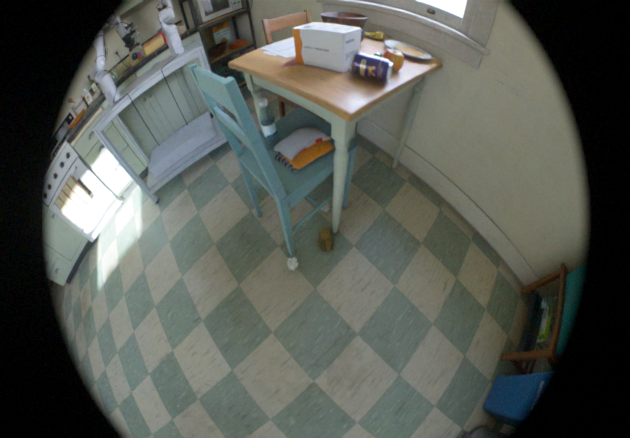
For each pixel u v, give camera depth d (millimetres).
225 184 1293
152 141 1282
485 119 650
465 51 515
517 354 526
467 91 647
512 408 328
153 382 668
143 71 855
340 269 994
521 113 460
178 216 1193
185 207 1225
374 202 1170
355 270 988
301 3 936
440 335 791
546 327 486
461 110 738
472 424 497
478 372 647
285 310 910
